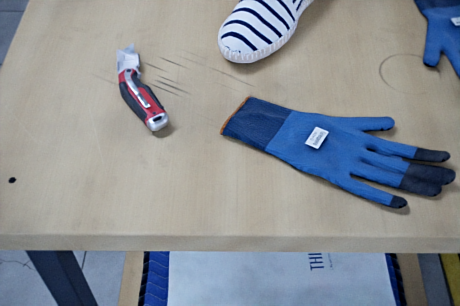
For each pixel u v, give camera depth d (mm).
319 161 621
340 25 801
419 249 595
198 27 800
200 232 578
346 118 667
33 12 825
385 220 586
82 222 587
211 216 591
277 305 1193
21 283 1481
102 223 586
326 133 640
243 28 715
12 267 1512
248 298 1203
